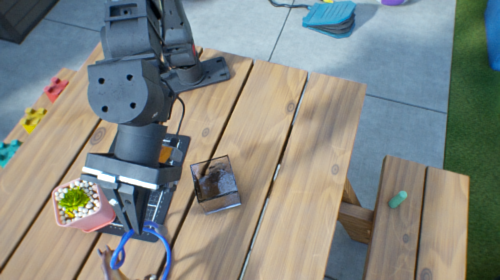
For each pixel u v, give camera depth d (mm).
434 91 1656
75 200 574
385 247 889
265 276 589
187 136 737
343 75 1734
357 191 1421
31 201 682
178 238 630
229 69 830
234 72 824
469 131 1537
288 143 719
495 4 1755
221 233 631
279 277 587
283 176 681
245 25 1953
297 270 592
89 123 770
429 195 953
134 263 612
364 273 876
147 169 381
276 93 786
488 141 1507
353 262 1283
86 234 643
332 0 2022
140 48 388
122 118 322
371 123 1583
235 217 644
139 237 632
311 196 657
